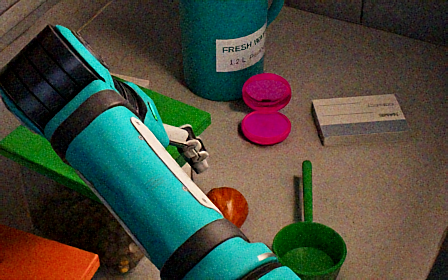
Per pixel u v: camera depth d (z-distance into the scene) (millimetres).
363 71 1250
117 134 620
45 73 651
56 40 655
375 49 1288
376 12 1371
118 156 614
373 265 979
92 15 1393
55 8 1302
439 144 1124
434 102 1189
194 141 816
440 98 1194
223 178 1099
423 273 967
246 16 1139
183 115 990
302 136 1151
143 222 595
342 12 1402
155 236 589
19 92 653
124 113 634
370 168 1098
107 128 623
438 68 1245
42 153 954
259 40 1178
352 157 1115
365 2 1371
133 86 759
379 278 965
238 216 998
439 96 1198
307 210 999
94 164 619
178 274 575
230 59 1172
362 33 1321
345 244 960
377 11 1369
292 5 1444
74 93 655
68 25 1343
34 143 967
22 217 1067
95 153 620
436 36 1340
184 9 1156
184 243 577
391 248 997
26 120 658
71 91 653
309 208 1001
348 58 1275
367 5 1372
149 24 1372
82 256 838
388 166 1099
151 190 599
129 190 604
